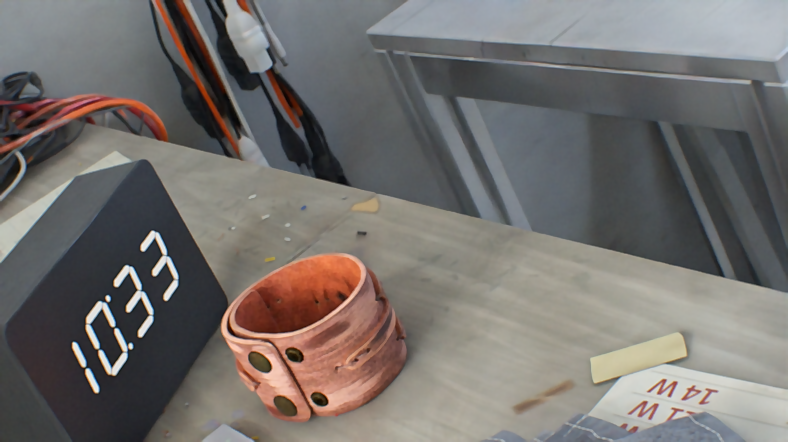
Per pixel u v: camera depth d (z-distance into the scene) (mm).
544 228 1618
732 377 513
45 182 1034
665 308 569
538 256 646
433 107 1045
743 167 1802
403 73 1041
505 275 644
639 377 536
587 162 1642
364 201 773
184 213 868
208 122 1288
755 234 1595
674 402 514
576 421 521
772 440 474
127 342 654
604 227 1673
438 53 988
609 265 614
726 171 1561
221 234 818
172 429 652
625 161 1677
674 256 1750
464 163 1070
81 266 635
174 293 692
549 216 1620
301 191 821
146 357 664
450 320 631
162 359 674
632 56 825
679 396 516
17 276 626
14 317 591
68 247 630
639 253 1713
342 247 738
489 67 953
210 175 904
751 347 523
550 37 888
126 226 668
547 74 906
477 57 960
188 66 1264
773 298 543
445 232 704
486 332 610
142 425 652
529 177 1594
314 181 826
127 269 663
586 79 877
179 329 690
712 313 552
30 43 1235
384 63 1054
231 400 652
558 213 1627
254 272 757
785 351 513
